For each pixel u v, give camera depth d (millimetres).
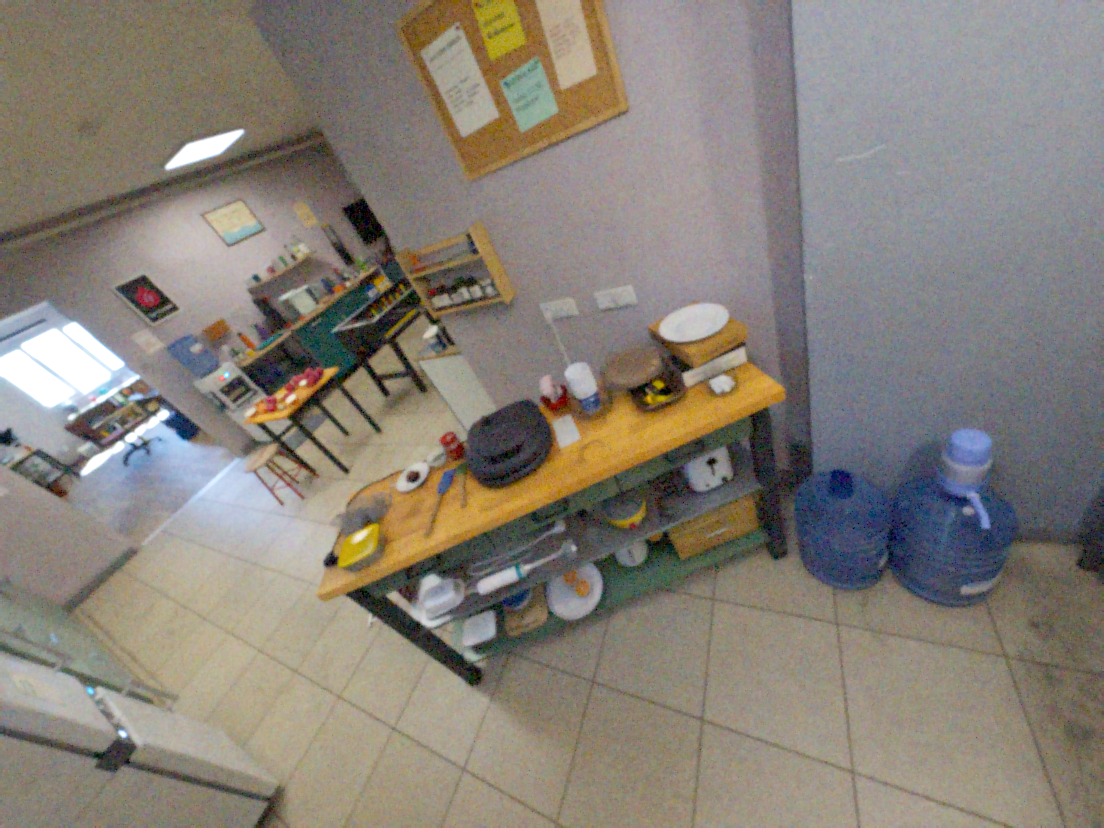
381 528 1339
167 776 1410
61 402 7824
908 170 866
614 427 1264
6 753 1131
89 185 3354
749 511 1519
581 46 1069
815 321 1149
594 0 995
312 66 1375
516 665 1722
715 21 955
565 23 1049
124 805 1315
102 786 1280
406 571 1279
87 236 3814
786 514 1756
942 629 1286
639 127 1152
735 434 1225
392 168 1525
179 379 4323
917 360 1120
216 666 2401
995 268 923
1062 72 709
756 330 1432
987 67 735
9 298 3413
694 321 1297
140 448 6540
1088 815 948
